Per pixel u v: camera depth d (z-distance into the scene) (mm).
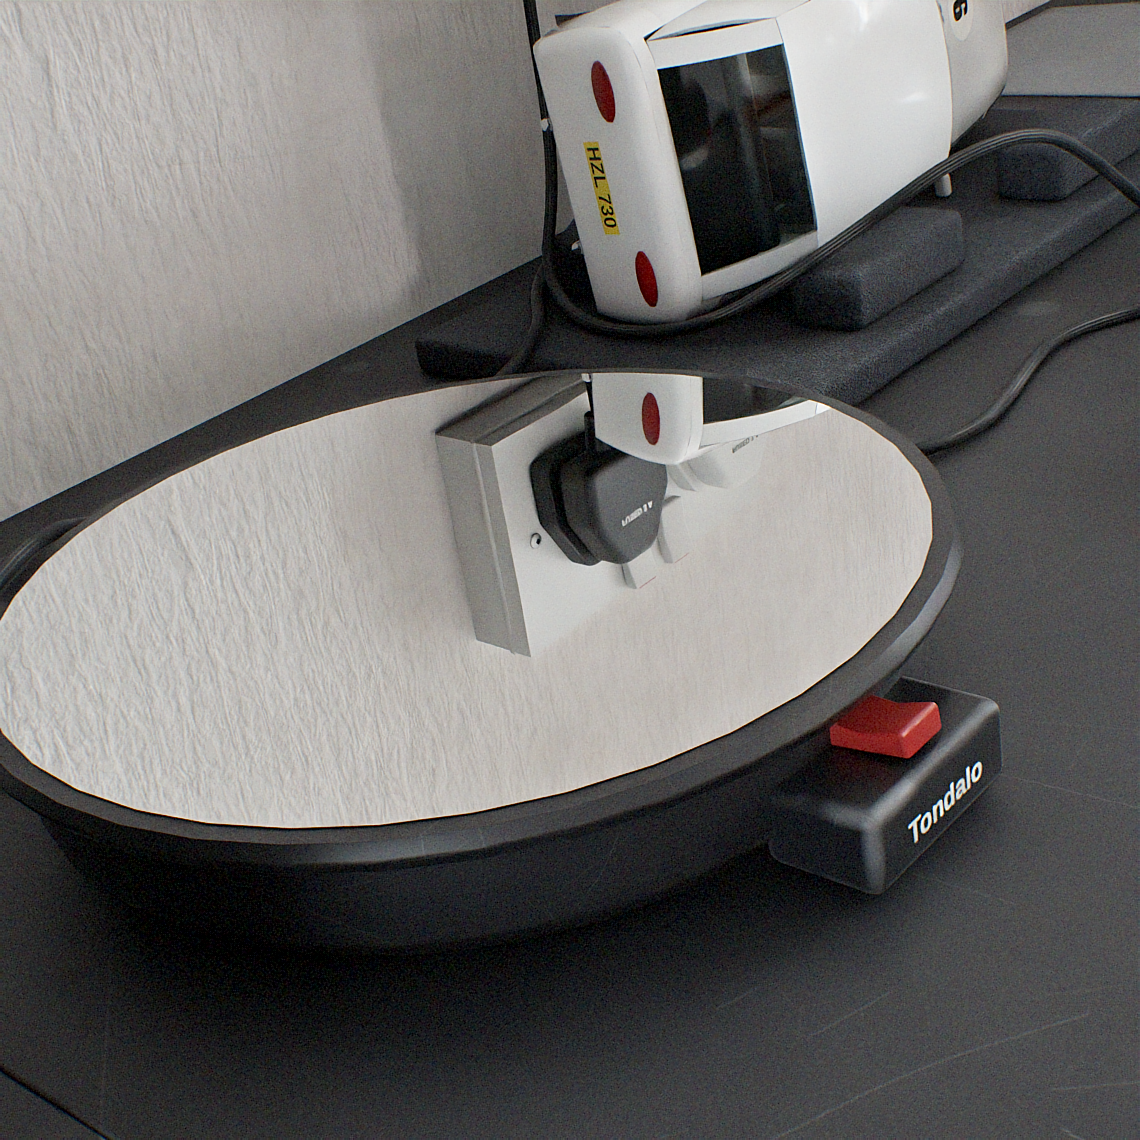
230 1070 301
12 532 516
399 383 576
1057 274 572
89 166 526
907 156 557
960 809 323
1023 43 844
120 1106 297
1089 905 304
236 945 330
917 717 313
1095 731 348
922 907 310
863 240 536
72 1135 293
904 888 315
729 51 506
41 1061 310
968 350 528
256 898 309
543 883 302
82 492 535
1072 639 379
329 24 581
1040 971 292
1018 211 595
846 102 530
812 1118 271
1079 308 543
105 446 548
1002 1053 277
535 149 663
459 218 641
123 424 552
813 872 315
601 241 537
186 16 541
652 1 513
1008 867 316
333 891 303
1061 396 489
